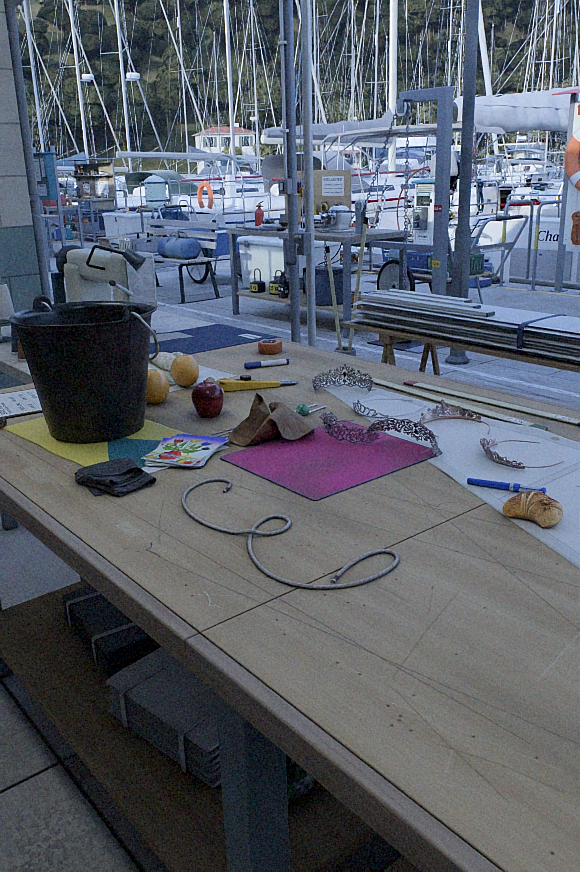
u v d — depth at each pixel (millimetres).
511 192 14007
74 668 1869
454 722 802
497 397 1903
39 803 1749
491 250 6686
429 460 1510
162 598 1051
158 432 1716
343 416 1792
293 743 806
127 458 1495
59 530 1262
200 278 9624
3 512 3069
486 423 1697
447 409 1750
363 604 1022
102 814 1720
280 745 829
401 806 700
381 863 1573
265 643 945
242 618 999
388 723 803
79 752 1609
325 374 2023
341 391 1989
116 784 1511
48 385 1612
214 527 1245
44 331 1549
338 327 4094
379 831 720
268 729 842
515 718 805
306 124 3999
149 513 1313
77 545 1209
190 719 1544
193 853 1353
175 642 980
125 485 1411
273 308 7830
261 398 1674
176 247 8223
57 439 1681
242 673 891
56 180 10447
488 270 8736
